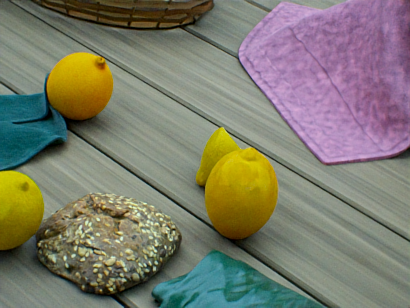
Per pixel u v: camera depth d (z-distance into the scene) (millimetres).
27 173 1061
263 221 973
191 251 974
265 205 962
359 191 1090
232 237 985
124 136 1141
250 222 965
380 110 1172
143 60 1303
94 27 1372
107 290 902
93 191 1044
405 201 1081
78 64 1124
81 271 910
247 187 952
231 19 1435
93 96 1125
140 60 1302
